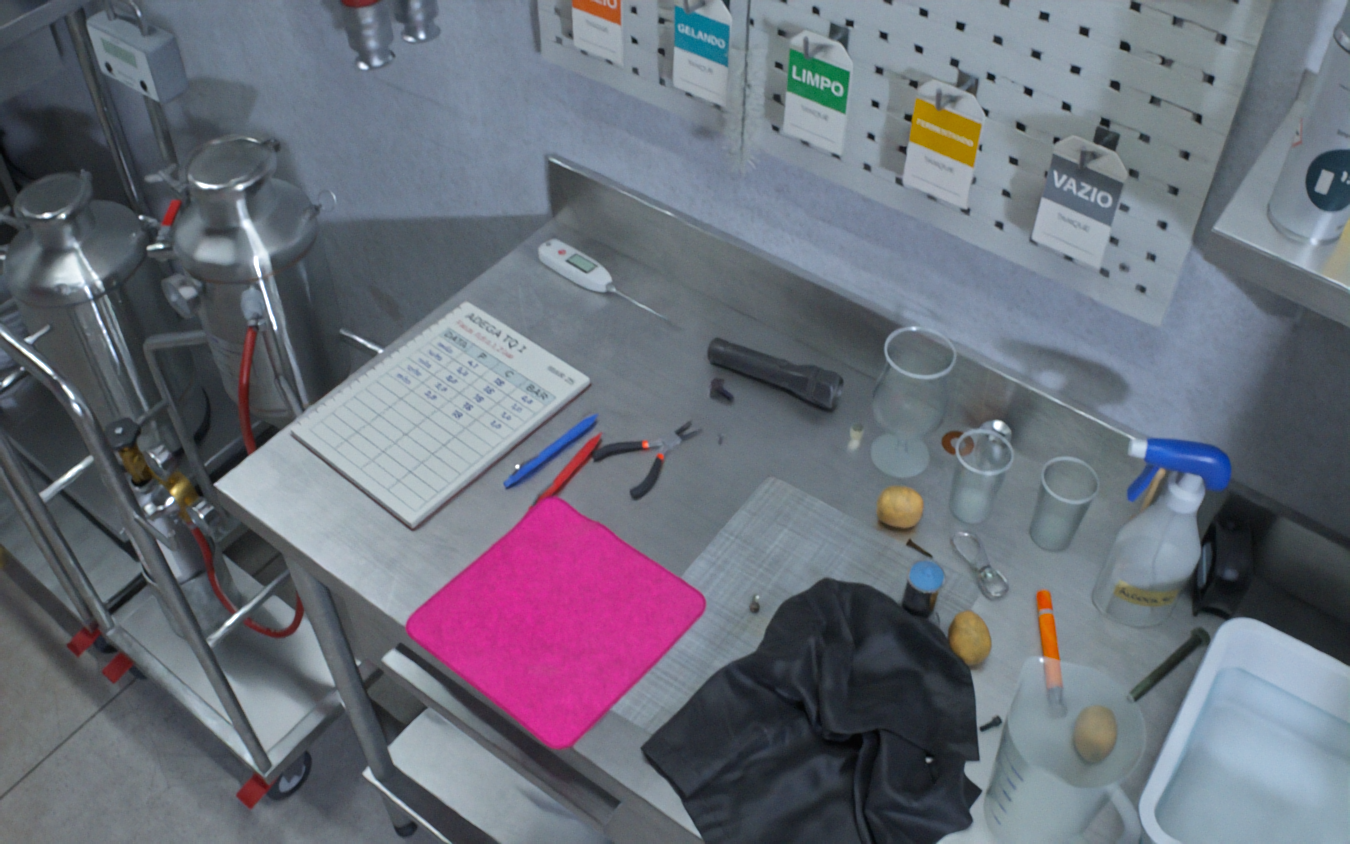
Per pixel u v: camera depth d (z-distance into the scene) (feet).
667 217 4.998
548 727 3.792
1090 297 4.007
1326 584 4.010
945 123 3.690
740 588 4.156
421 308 6.814
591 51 4.437
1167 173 3.445
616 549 4.256
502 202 5.732
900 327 4.564
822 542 4.288
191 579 6.478
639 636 4.016
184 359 7.211
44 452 7.425
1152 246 3.625
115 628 6.860
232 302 5.418
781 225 4.702
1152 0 3.157
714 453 4.564
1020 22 3.448
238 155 5.278
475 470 4.448
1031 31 3.444
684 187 4.907
